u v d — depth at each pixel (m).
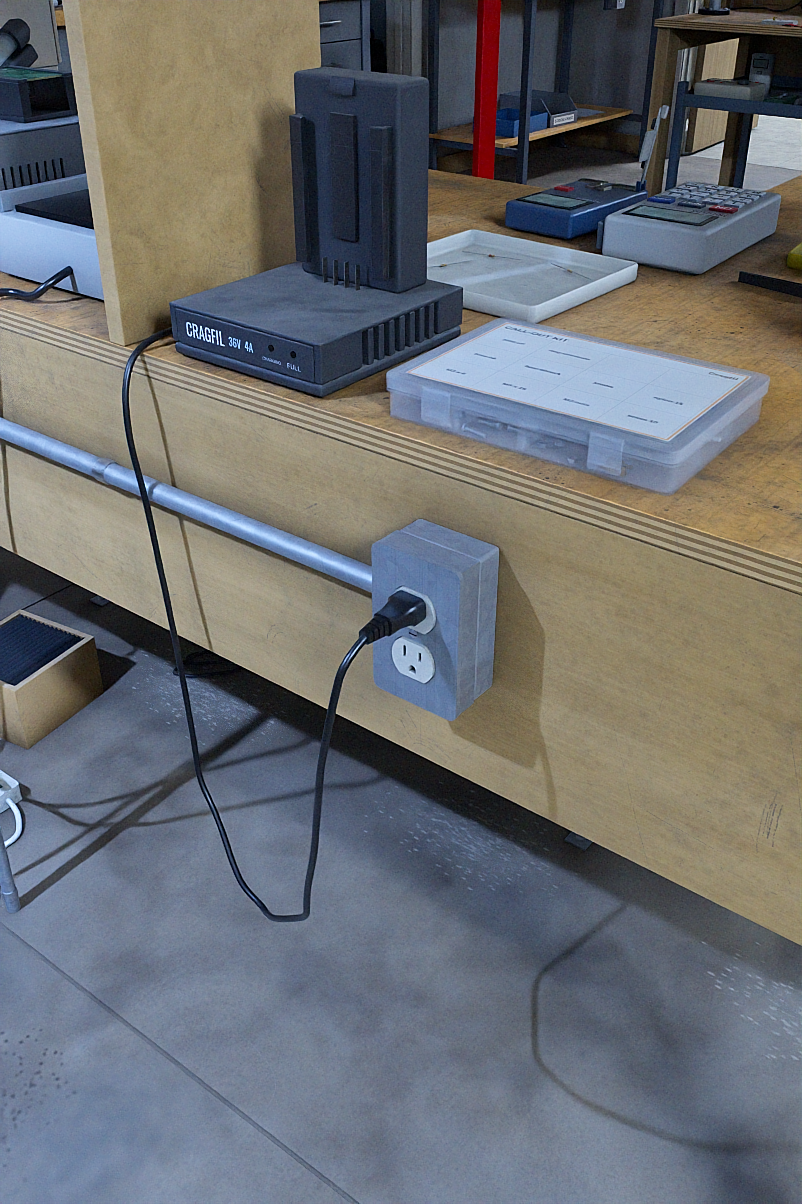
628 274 1.013
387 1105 1.280
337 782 1.743
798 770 0.656
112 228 0.832
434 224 1.203
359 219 0.845
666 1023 1.373
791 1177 1.209
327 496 0.806
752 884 0.714
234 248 0.934
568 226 1.132
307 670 0.909
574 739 0.757
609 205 1.169
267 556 0.879
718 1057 1.333
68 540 1.054
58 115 1.084
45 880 1.569
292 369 0.787
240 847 1.624
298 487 0.822
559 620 0.720
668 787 0.723
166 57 0.820
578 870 1.588
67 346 0.923
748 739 0.668
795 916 0.704
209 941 1.479
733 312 0.953
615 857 1.609
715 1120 1.265
